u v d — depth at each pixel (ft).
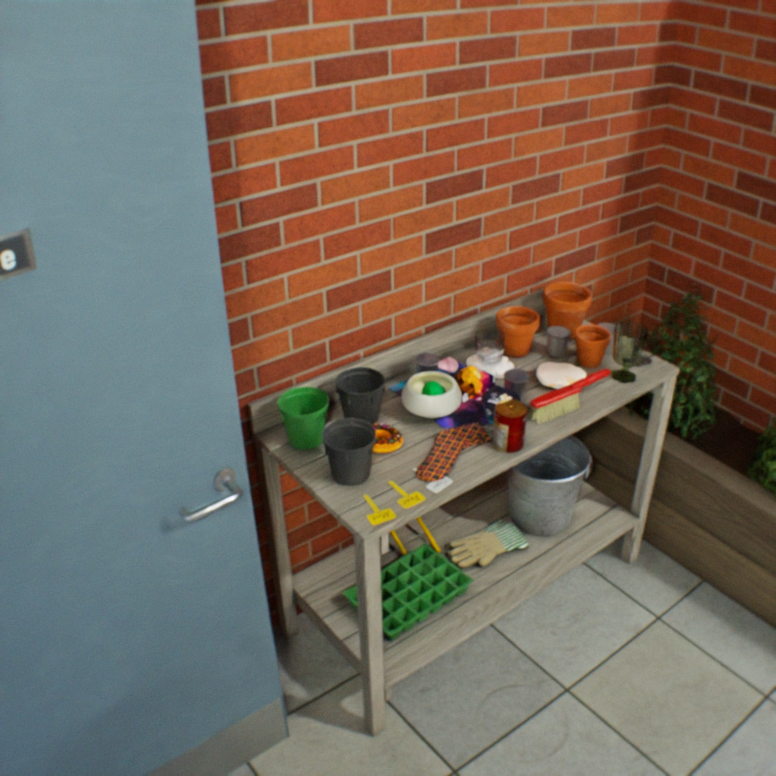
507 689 7.768
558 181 8.271
